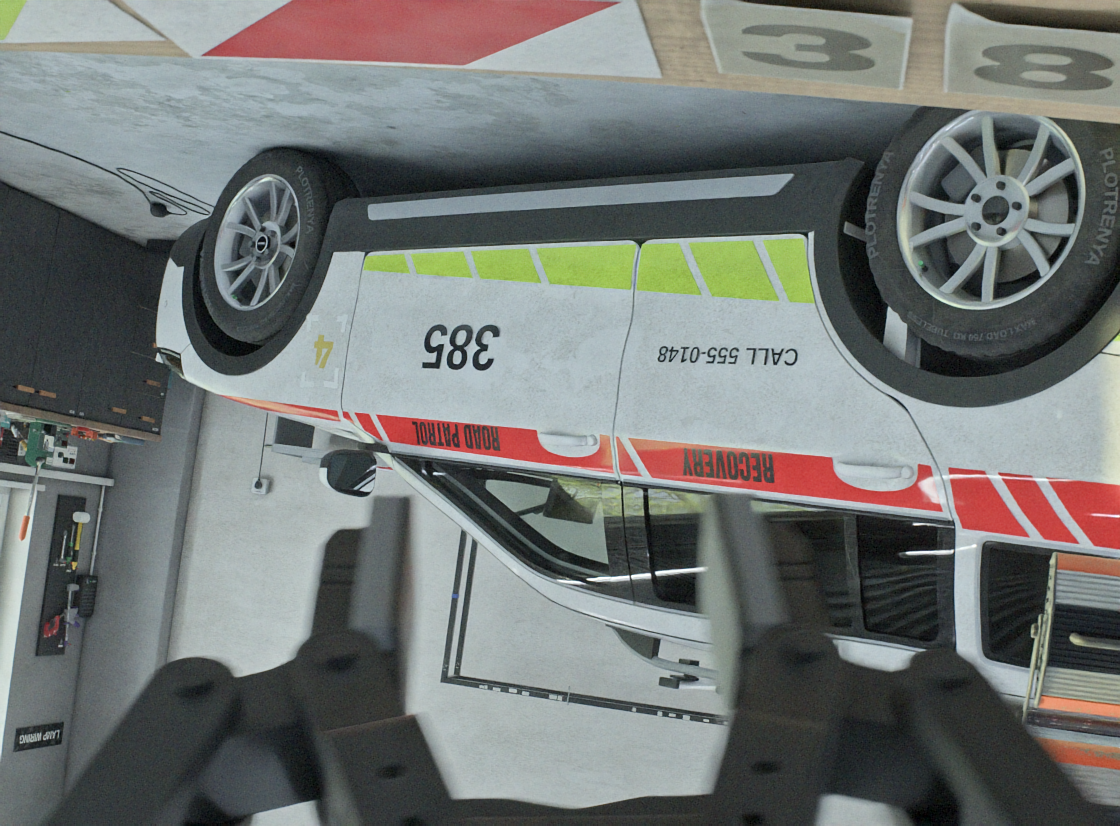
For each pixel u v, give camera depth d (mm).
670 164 4912
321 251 5059
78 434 8140
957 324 3498
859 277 3817
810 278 3769
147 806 184
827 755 199
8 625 8282
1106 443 3219
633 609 4222
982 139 3616
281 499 8959
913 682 207
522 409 4343
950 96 1091
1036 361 3331
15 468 8001
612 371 4141
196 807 207
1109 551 3267
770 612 222
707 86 1151
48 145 5783
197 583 9014
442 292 4656
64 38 1216
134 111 5094
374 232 4906
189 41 1160
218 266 5471
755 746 188
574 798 8433
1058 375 3290
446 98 4487
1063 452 3277
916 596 4753
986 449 3394
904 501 3547
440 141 5005
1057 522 3308
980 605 3493
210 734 197
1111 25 906
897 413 3547
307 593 8868
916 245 3631
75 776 8901
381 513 243
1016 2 895
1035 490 3319
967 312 3490
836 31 963
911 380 3524
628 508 4142
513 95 4368
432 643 8687
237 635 8929
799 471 3728
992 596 3556
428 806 179
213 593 8987
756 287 3876
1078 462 3252
